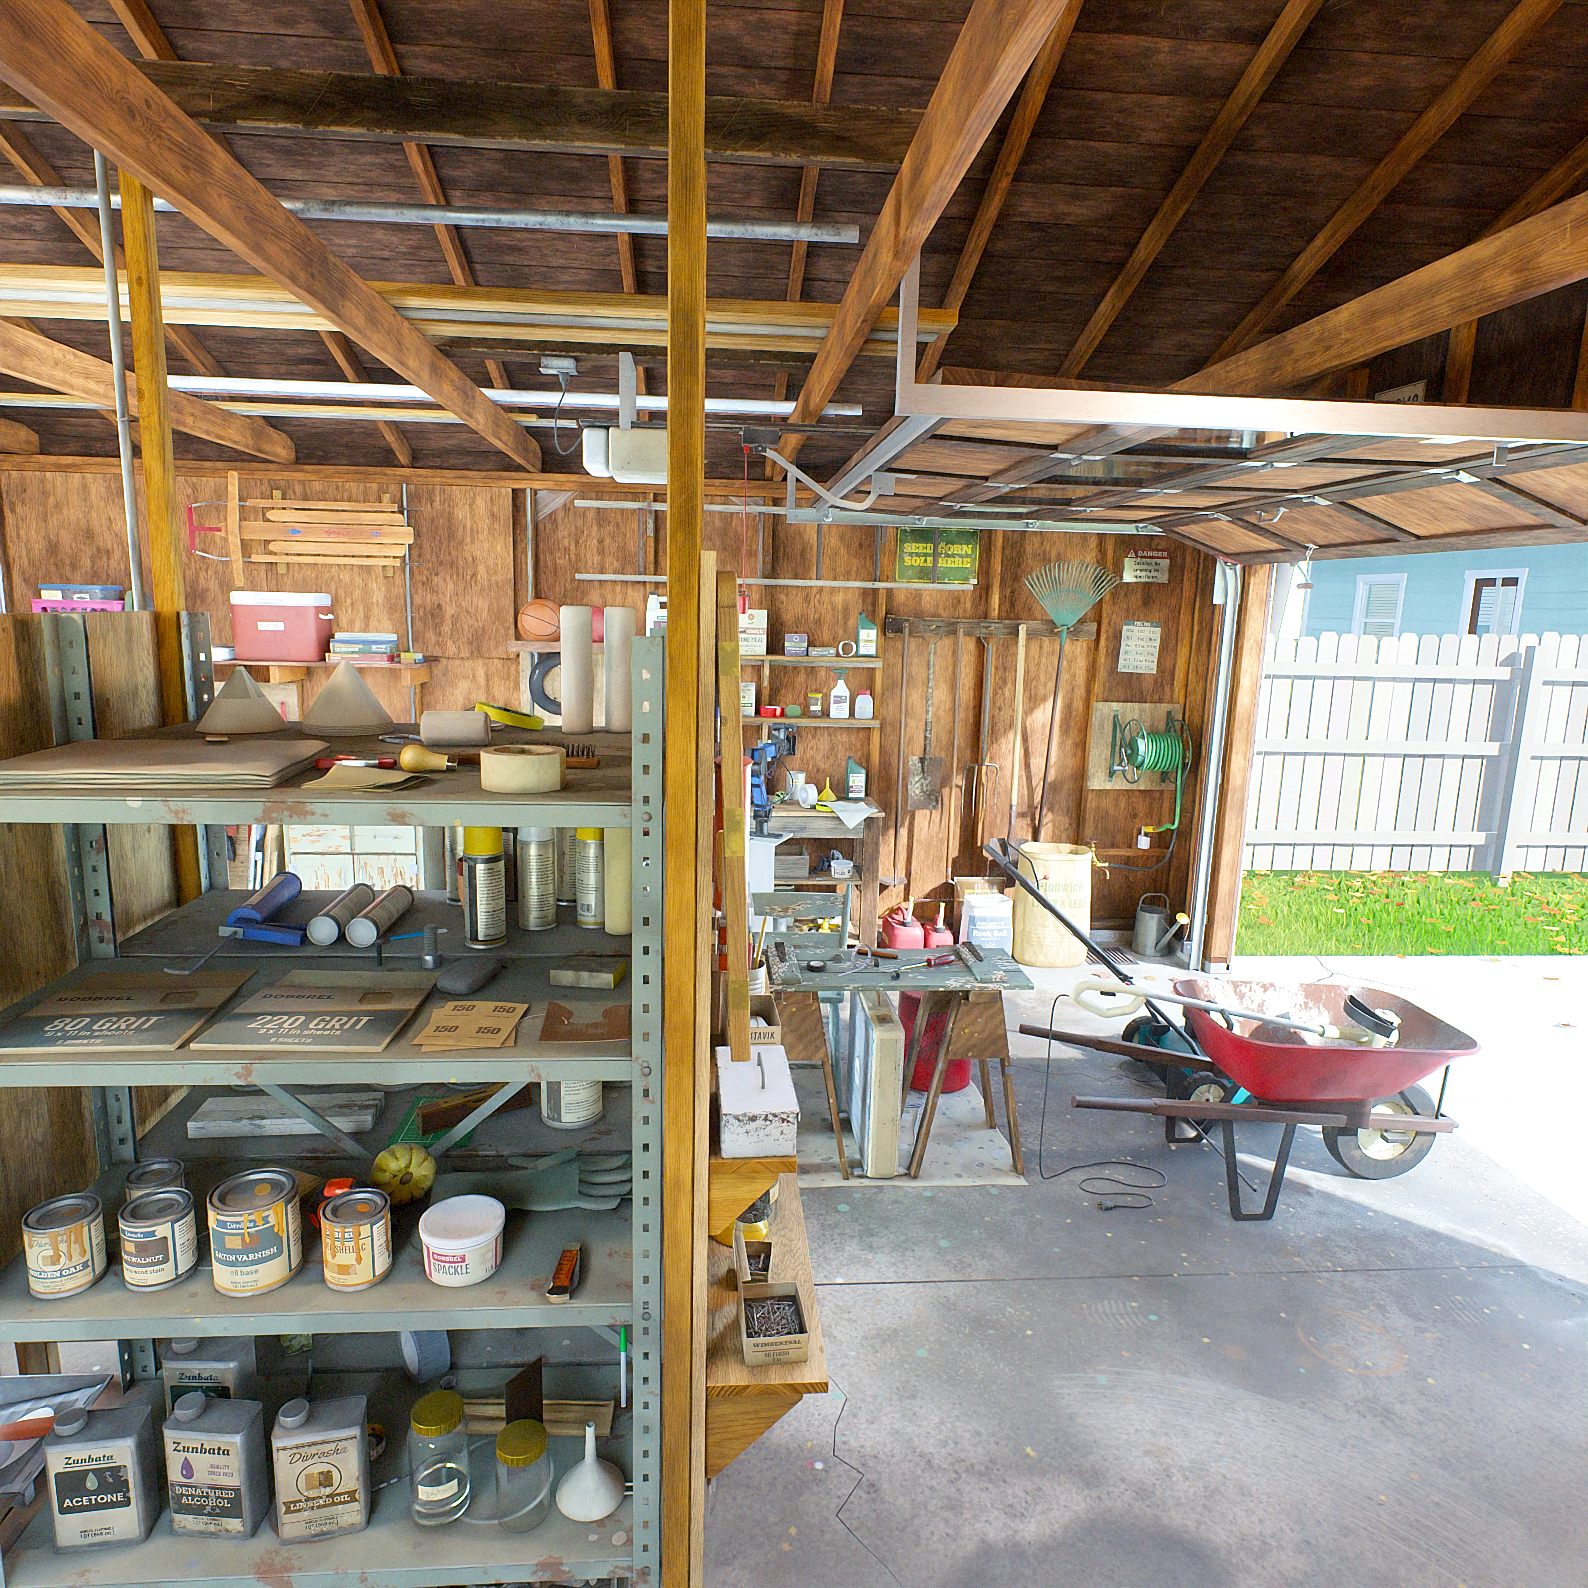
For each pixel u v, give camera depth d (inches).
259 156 128.83
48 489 198.85
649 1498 56.35
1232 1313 109.30
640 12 108.79
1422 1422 95.10
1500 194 135.32
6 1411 79.35
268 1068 50.42
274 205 79.61
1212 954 211.66
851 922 222.66
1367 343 96.20
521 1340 73.61
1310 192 134.97
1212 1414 95.41
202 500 201.31
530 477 205.51
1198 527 183.95
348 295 96.06
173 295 107.53
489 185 133.77
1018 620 216.70
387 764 56.68
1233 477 124.99
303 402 187.92
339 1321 53.17
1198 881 210.24
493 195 135.57
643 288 154.94
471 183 133.42
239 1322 52.76
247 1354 62.94
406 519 204.17
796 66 115.51
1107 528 196.61
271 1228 53.97
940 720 224.39
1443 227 141.60
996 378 82.59
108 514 200.49
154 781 49.40
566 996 59.43
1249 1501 86.14
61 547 200.93
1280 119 122.95
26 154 125.54
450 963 64.27
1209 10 108.53
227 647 201.48
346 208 83.42
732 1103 53.37
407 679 199.05
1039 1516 84.19
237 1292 53.86
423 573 206.94
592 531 211.63
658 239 144.09
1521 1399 98.24
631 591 214.42
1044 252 146.78
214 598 204.80
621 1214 62.07
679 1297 53.85
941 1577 78.67
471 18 109.50
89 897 63.04
